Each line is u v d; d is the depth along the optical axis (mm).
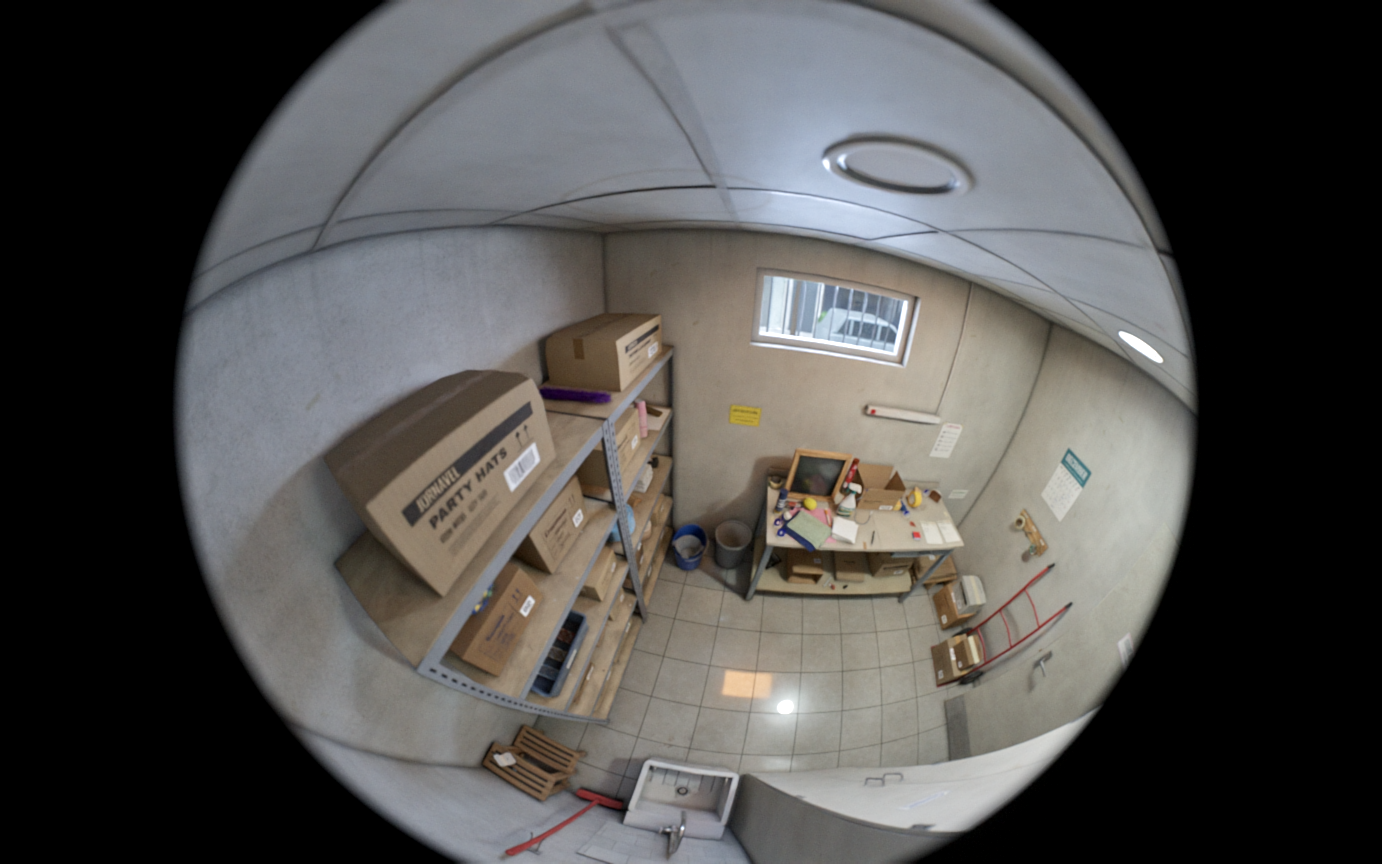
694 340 1721
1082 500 553
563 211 760
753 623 1811
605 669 1119
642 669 1478
